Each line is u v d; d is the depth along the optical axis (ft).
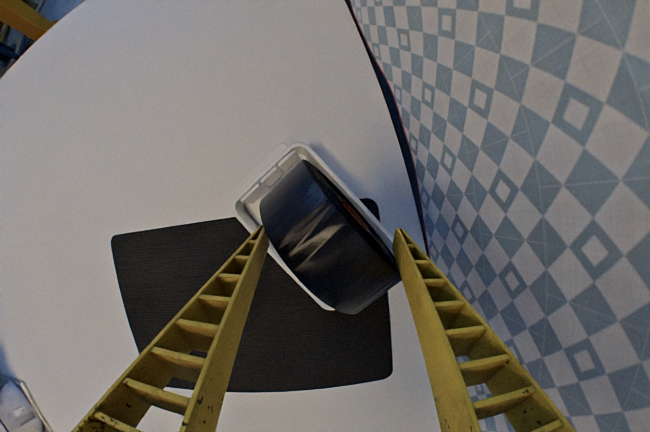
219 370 0.201
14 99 0.928
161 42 0.934
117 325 0.956
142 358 0.176
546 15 0.210
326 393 0.963
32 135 0.935
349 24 0.937
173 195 0.947
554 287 0.330
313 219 0.346
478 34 0.372
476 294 0.627
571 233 0.284
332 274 0.344
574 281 0.281
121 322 0.956
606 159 0.200
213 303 0.261
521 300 0.429
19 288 0.951
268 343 0.950
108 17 0.926
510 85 0.352
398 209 0.951
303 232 0.349
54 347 0.959
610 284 0.207
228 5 0.932
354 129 0.945
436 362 0.213
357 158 0.947
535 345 0.378
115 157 0.943
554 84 0.256
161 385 0.196
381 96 0.943
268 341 0.950
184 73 0.938
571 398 0.251
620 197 0.186
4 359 0.963
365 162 0.948
